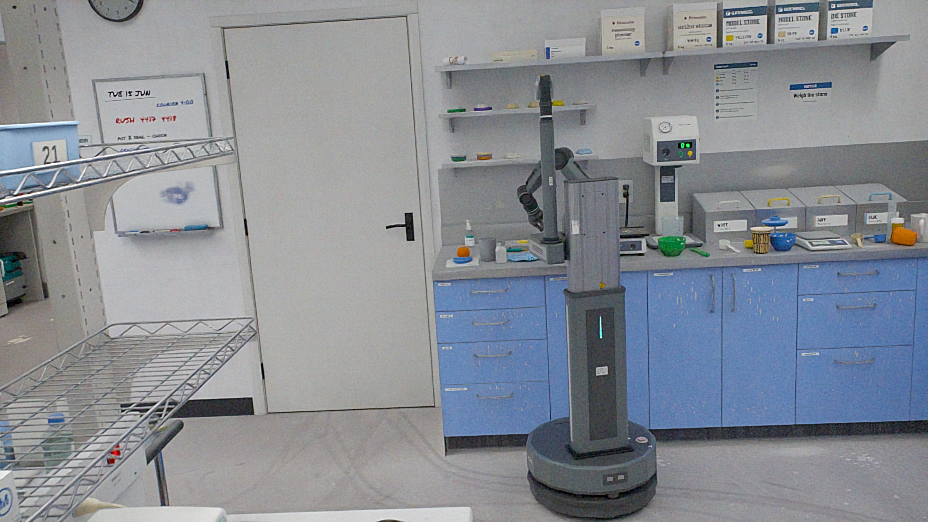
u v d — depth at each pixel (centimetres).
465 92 402.9
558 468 309.6
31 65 139.0
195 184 417.9
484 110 390.2
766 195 391.3
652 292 355.1
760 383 361.2
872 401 360.3
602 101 400.5
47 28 141.8
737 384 361.8
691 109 399.2
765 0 369.2
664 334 358.7
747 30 372.5
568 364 311.2
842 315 353.1
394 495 343.3
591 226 297.9
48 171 90.3
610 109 401.1
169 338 151.9
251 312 430.6
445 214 415.5
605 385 309.3
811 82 393.8
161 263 428.8
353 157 412.5
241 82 407.5
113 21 401.0
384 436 404.2
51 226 144.7
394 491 346.8
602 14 373.7
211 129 412.9
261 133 412.3
